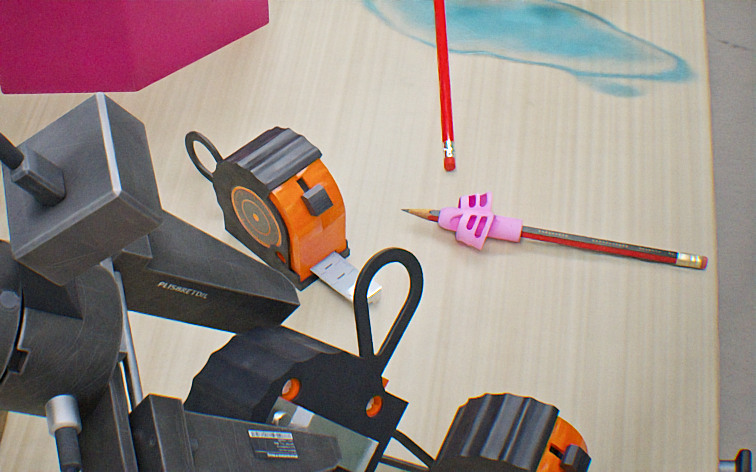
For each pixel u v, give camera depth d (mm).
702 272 778
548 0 958
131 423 457
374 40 936
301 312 774
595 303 767
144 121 889
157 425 444
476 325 761
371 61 921
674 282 774
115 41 879
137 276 508
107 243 408
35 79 903
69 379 447
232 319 540
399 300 777
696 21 937
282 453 477
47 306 440
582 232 806
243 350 526
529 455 617
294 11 961
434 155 857
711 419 703
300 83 909
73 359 446
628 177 836
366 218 823
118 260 499
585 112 878
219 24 922
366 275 546
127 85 906
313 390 512
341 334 761
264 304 537
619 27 936
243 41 941
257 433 477
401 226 817
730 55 1975
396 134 872
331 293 783
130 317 776
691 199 819
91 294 457
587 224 810
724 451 1491
